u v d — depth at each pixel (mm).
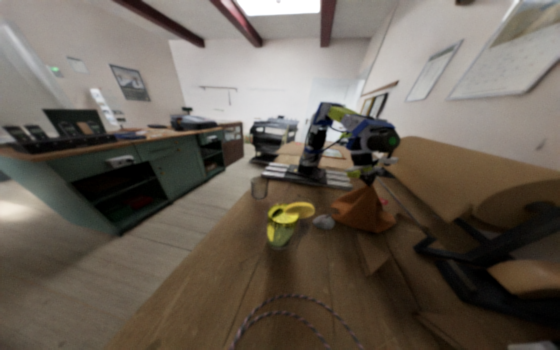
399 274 321
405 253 372
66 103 2190
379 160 388
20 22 1742
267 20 2312
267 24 2422
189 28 2731
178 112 3995
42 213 1332
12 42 1766
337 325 237
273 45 2958
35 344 638
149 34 2961
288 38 2845
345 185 650
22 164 790
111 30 2454
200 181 1908
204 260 321
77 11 2096
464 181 339
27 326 685
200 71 3552
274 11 2118
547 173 261
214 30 2740
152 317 231
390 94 1313
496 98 508
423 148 512
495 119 496
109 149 937
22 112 1943
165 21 2388
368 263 321
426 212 542
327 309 253
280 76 3240
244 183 2105
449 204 364
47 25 1907
